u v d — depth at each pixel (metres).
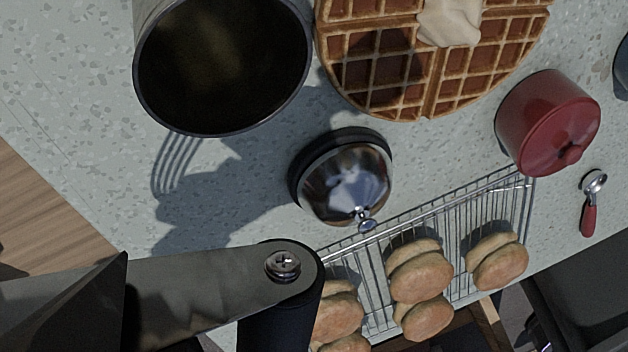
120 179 0.381
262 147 0.378
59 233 0.561
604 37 0.330
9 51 0.287
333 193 0.369
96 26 0.285
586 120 0.334
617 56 0.341
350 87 0.327
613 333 0.661
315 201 0.381
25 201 0.516
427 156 0.412
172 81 0.232
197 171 0.387
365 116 0.369
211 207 0.420
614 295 0.680
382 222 0.474
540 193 0.483
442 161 0.420
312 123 0.367
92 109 0.329
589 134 0.348
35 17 0.274
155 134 0.354
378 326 0.649
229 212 0.429
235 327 0.581
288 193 0.422
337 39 0.301
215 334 0.586
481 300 1.854
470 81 0.339
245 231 0.451
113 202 0.398
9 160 0.472
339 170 0.364
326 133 0.377
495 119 0.389
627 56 0.329
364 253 0.510
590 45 0.336
